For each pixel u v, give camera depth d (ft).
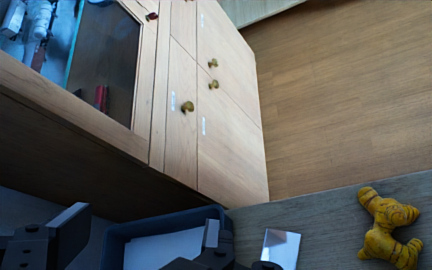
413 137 4.548
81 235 0.585
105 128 2.441
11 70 1.925
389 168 4.530
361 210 1.793
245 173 4.383
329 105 5.302
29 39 3.609
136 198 3.364
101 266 2.204
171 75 3.430
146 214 3.795
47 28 2.784
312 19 6.138
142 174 2.887
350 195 1.849
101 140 2.395
